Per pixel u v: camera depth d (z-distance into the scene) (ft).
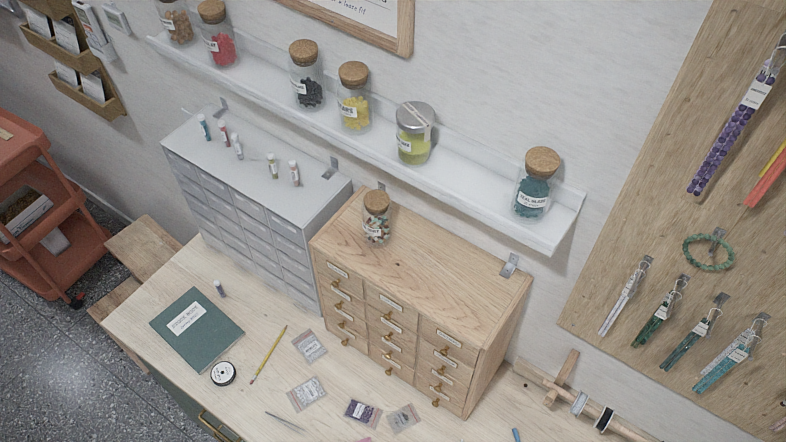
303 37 3.543
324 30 3.386
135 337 4.989
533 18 2.527
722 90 2.167
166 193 7.170
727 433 3.742
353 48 3.344
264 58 3.863
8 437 7.401
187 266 5.410
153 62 4.957
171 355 4.891
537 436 4.486
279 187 4.254
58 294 8.098
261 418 4.577
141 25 4.639
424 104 3.159
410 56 3.120
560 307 3.882
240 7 3.711
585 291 3.466
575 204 3.084
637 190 2.721
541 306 4.007
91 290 8.658
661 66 2.334
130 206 8.584
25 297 8.593
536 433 4.499
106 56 5.198
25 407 7.627
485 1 2.612
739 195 2.423
